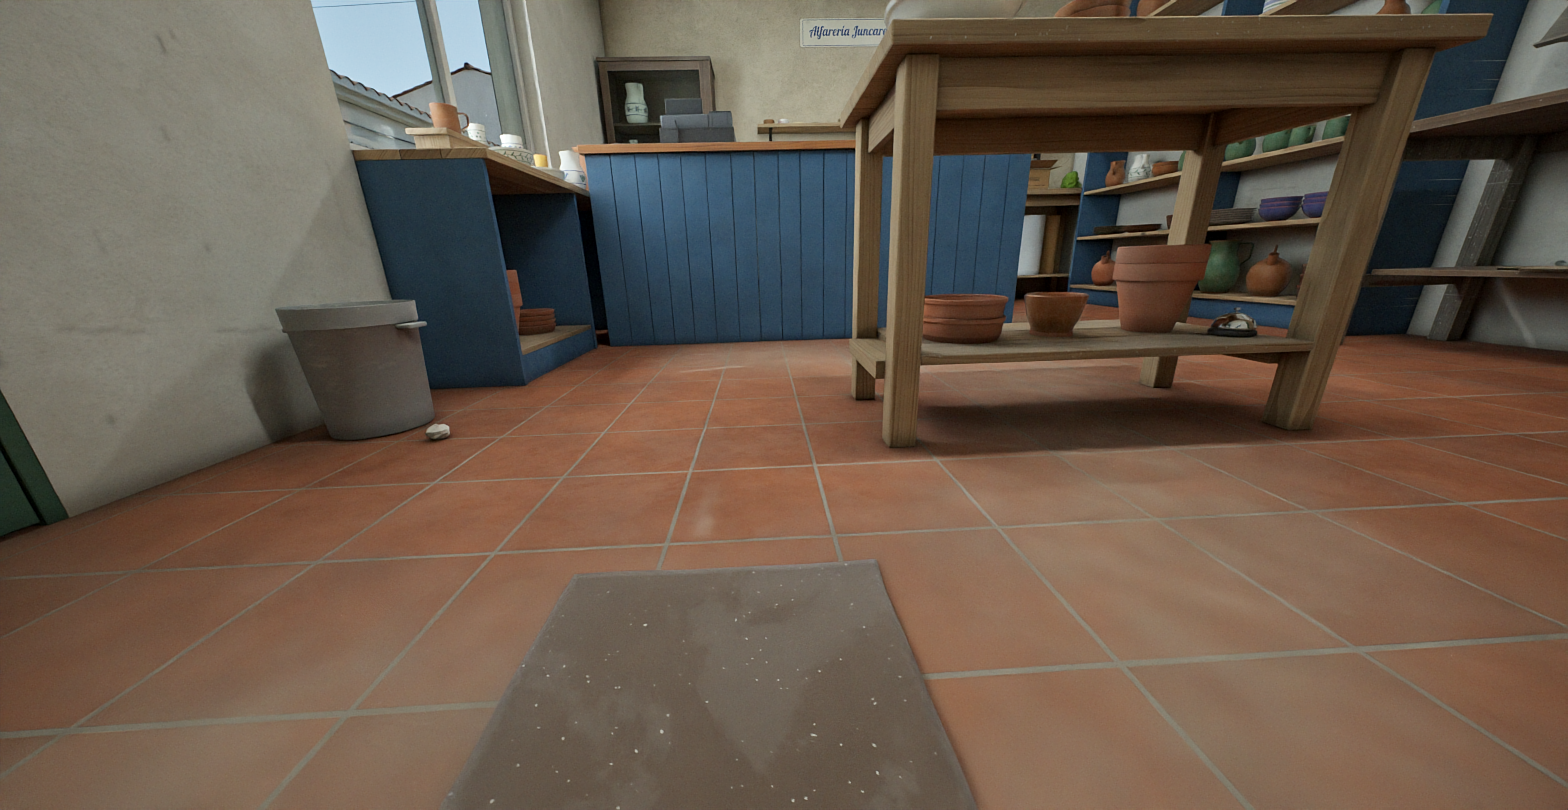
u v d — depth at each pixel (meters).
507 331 1.577
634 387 1.568
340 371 1.086
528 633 0.522
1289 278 2.453
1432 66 1.801
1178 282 1.076
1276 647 0.476
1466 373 1.451
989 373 1.619
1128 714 0.411
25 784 0.380
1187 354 0.973
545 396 1.488
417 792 0.366
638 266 2.274
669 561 0.642
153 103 0.943
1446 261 1.989
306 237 1.251
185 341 0.980
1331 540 0.646
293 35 1.237
